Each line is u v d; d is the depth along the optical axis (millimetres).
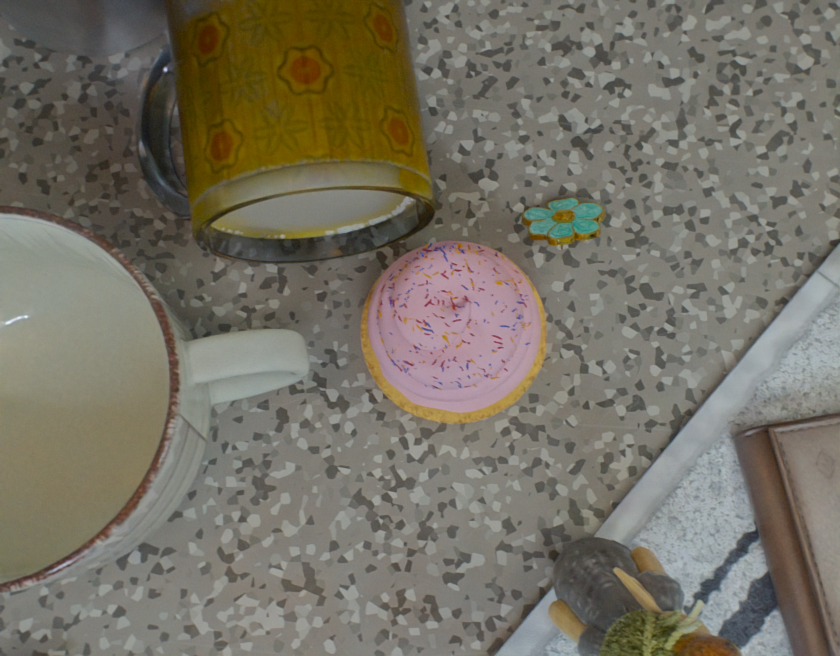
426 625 361
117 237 390
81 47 394
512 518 368
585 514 368
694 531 362
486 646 360
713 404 371
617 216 389
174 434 297
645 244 387
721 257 385
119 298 371
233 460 373
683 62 400
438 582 364
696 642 265
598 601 323
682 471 366
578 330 381
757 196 390
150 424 369
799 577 350
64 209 392
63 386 372
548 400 376
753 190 390
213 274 386
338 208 361
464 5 406
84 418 370
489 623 361
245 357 313
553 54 402
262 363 314
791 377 372
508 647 355
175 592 364
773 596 358
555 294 383
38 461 367
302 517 369
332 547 367
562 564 343
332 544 367
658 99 398
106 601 364
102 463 367
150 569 366
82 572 323
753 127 395
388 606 363
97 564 321
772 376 372
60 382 373
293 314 383
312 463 372
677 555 361
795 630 348
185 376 308
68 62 403
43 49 404
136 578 366
